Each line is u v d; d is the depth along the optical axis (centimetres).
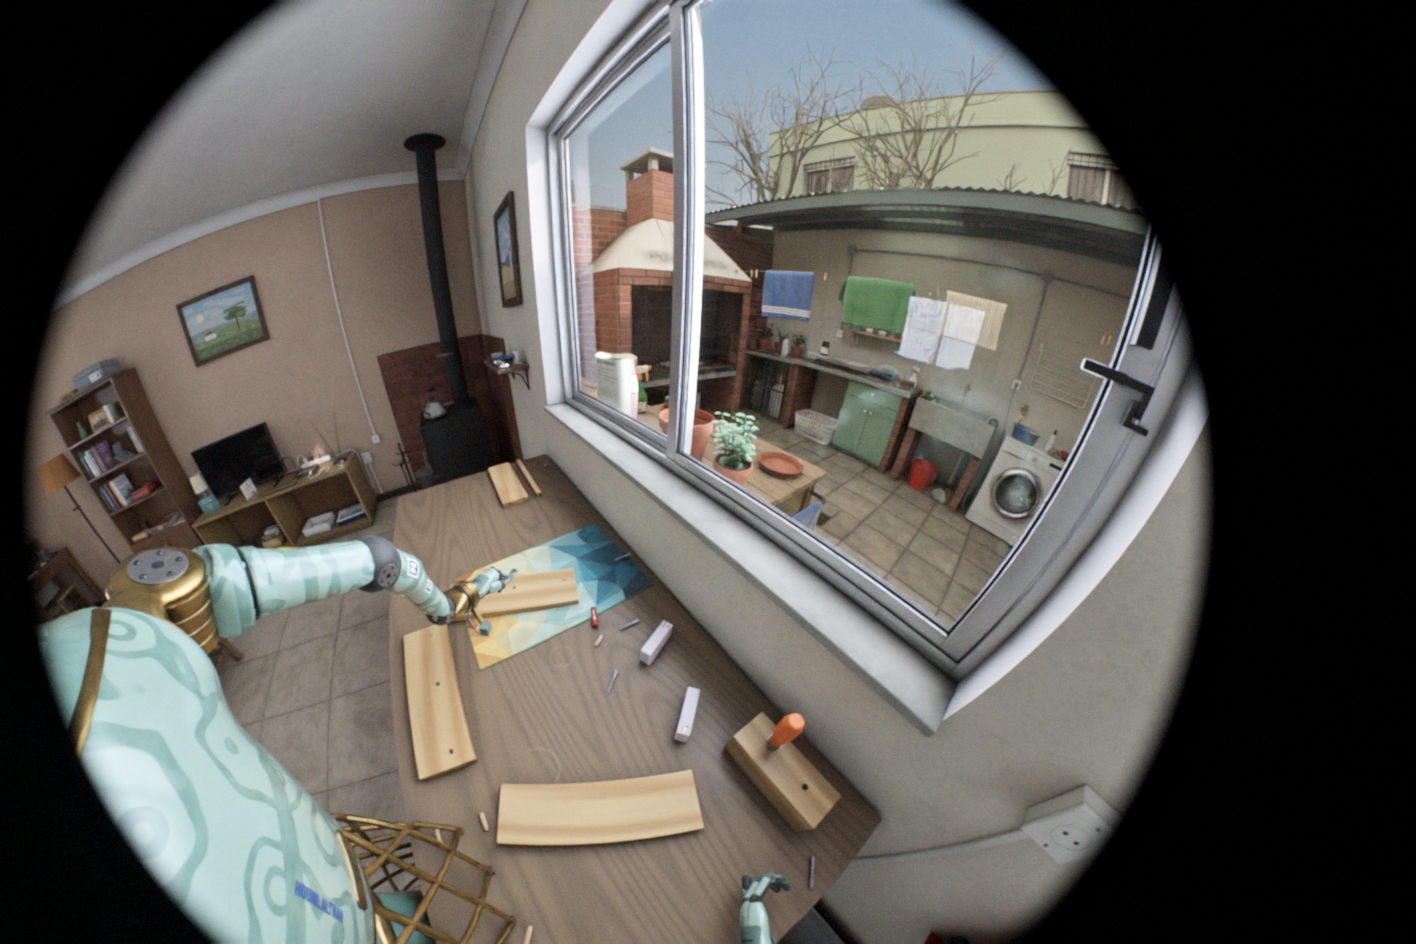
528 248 96.9
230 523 177.7
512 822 35.7
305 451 202.5
